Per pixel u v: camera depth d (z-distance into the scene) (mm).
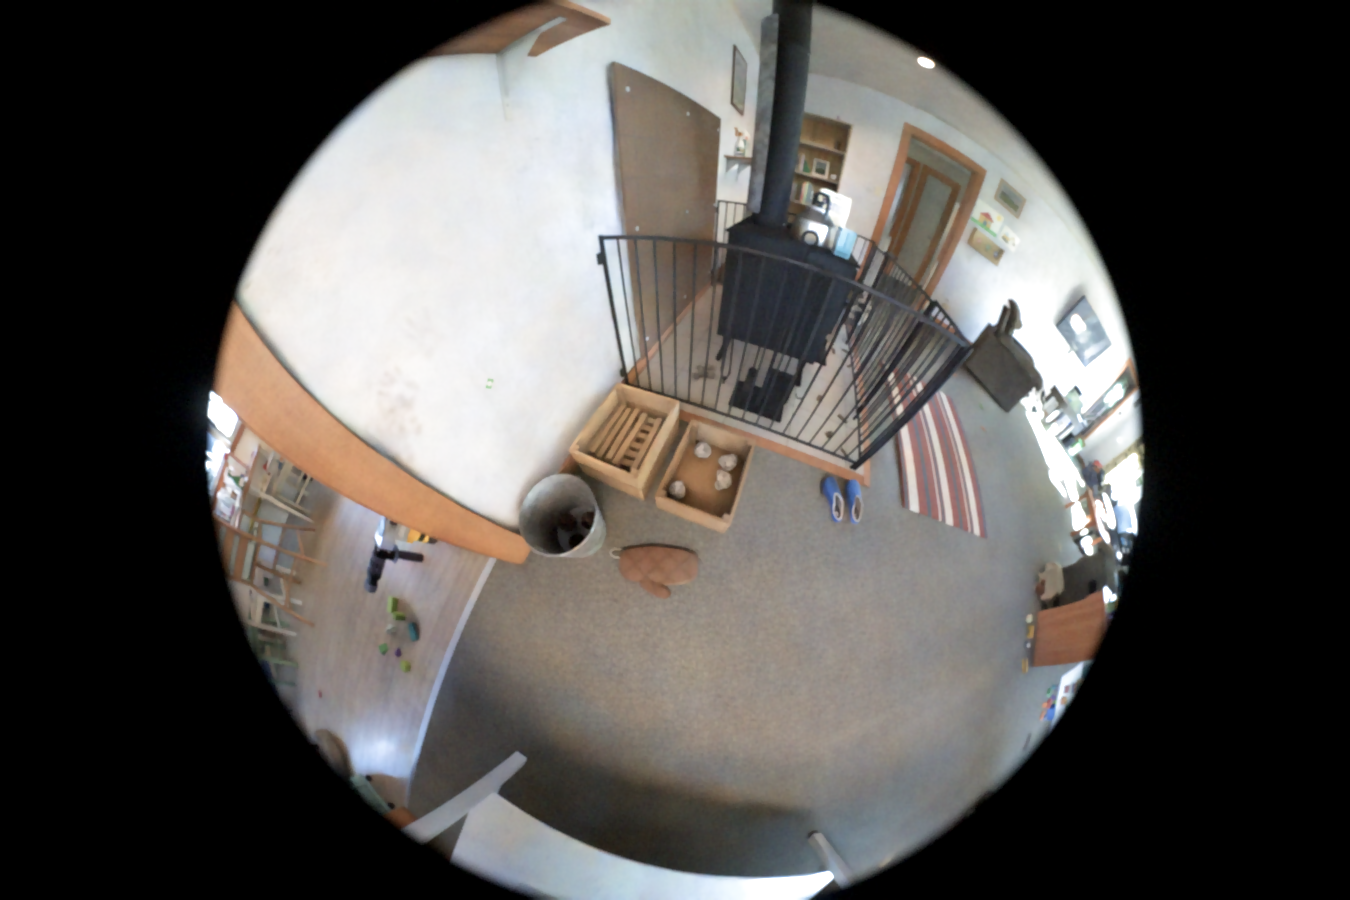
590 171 426
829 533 852
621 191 540
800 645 650
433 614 639
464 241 283
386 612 581
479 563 781
